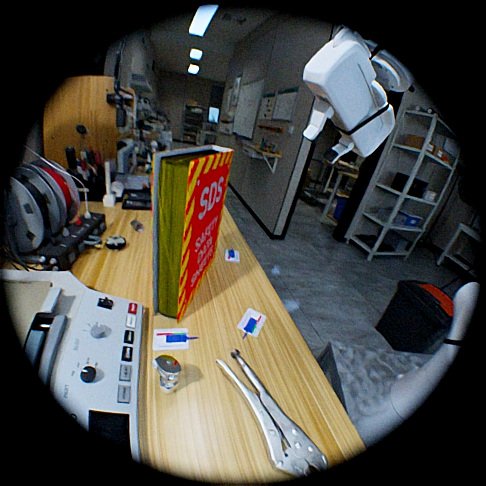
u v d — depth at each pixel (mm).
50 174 481
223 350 382
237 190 3794
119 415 227
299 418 299
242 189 3551
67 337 264
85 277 457
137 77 2657
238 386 316
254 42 3179
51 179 454
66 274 362
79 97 781
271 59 2607
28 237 430
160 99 8599
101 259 522
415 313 1259
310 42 1813
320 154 6519
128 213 771
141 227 678
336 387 566
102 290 438
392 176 2578
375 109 277
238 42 4013
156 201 304
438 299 1147
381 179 2551
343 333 1460
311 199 4770
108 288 447
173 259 344
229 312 464
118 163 1010
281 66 2363
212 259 600
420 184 2191
